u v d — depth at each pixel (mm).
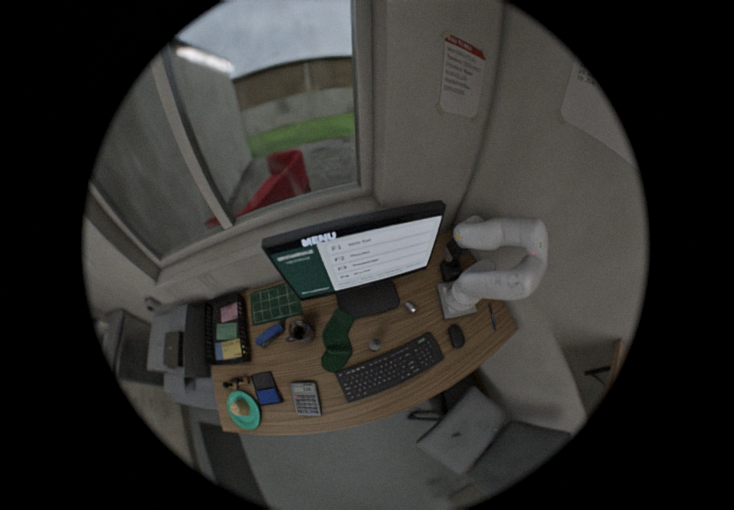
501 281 303
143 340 403
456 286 632
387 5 112
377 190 667
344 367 527
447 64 269
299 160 1819
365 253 486
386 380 477
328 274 511
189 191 1263
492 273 338
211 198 442
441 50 230
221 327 570
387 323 642
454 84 329
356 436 688
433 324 626
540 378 350
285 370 499
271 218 633
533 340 451
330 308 686
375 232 438
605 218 139
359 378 484
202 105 1183
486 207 680
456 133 494
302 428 340
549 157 284
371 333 617
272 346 560
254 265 649
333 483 349
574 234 266
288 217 656
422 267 639
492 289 330
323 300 709
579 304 243
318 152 3732
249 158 3619
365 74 339
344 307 676
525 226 282
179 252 493
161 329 358
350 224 401
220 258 526
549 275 391
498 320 591
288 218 652
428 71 292
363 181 669
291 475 351
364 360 547
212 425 473
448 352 540
